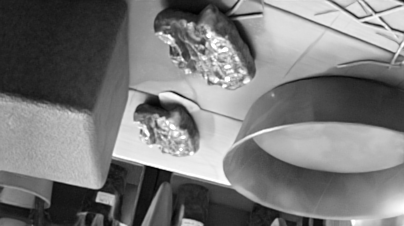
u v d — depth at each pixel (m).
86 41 0.246
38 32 0.239
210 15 0.257
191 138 0.378
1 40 0.231
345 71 0.315
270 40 0.293
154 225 0.140
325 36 0.286
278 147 0.408
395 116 0.303
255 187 0.405
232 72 0.293
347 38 0.287
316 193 0.436
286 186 0.428
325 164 0.430
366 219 0.430
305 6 0.265
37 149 0.268
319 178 0.440
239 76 0.297
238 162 0.378
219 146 0.423
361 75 0.318
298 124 0.292
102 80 0.243
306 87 0.316
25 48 0.234
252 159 0.400
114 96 0.287
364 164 0.424
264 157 0.413
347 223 2.321
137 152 0.447
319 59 0.306
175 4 0.270
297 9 0.268
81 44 0.244
